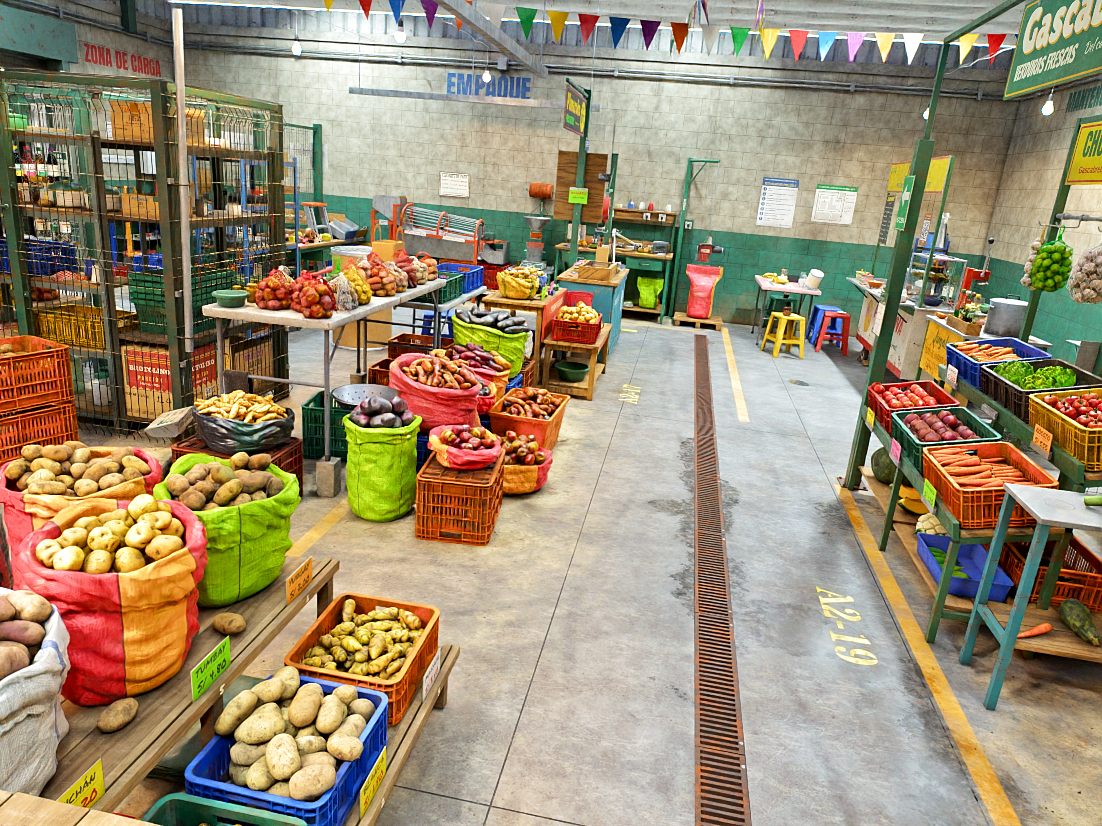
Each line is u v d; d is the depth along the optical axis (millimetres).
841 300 9828
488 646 2804
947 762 2412
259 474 2147
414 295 4699
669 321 9911
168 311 4142
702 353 8159
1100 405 2980
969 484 2950
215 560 2057
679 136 9624
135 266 8562
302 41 10135
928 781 2326
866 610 3274
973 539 2917
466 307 9677
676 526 3930
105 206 4046
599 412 5756
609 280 6900
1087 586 3055
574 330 5900
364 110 10244
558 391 6070
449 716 2429
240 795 1663
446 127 10112
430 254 10111
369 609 2433
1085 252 3445
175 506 1920
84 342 4401
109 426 4640
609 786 2202
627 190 9922
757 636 3012
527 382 5697
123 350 4360
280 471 2317
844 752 2418
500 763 2253
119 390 4424
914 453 3517
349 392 4566
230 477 2133
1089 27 2469
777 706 2609
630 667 2752
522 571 3354
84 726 1674
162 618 1723
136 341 4627
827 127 9292
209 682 1818
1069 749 2519
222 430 3452
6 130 4045
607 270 6883
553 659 2760
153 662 1743
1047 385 3293
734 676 2752
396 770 1923
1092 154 3718
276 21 10255
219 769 1810
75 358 4700
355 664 2130
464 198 10334
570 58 9597
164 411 4425
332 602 2380
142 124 3997
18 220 4188
